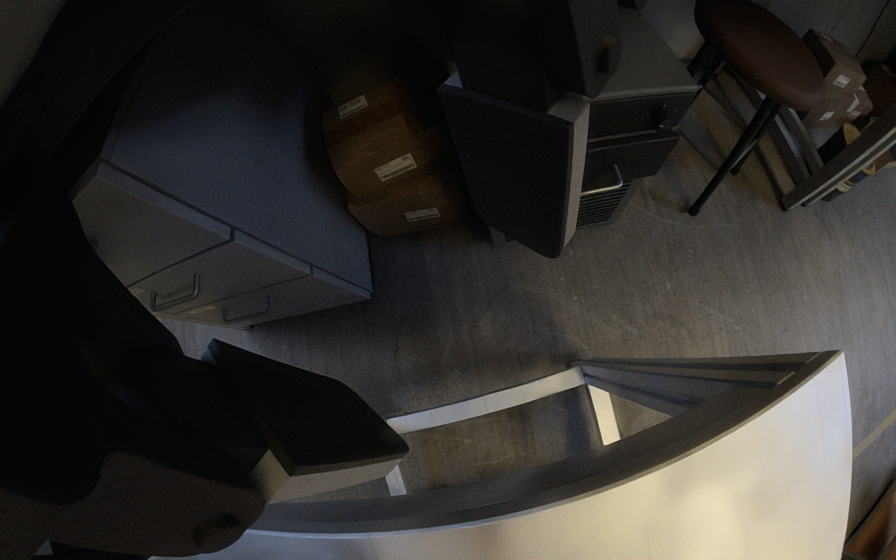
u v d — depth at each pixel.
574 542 0.092
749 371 0.130
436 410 0.626
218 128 0.358
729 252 0.657
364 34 0.668
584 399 0.686
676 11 0.586
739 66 0.313
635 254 0.724
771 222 0.631
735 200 0.674
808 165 0.585
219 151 0.359
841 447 0.063
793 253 0.596
